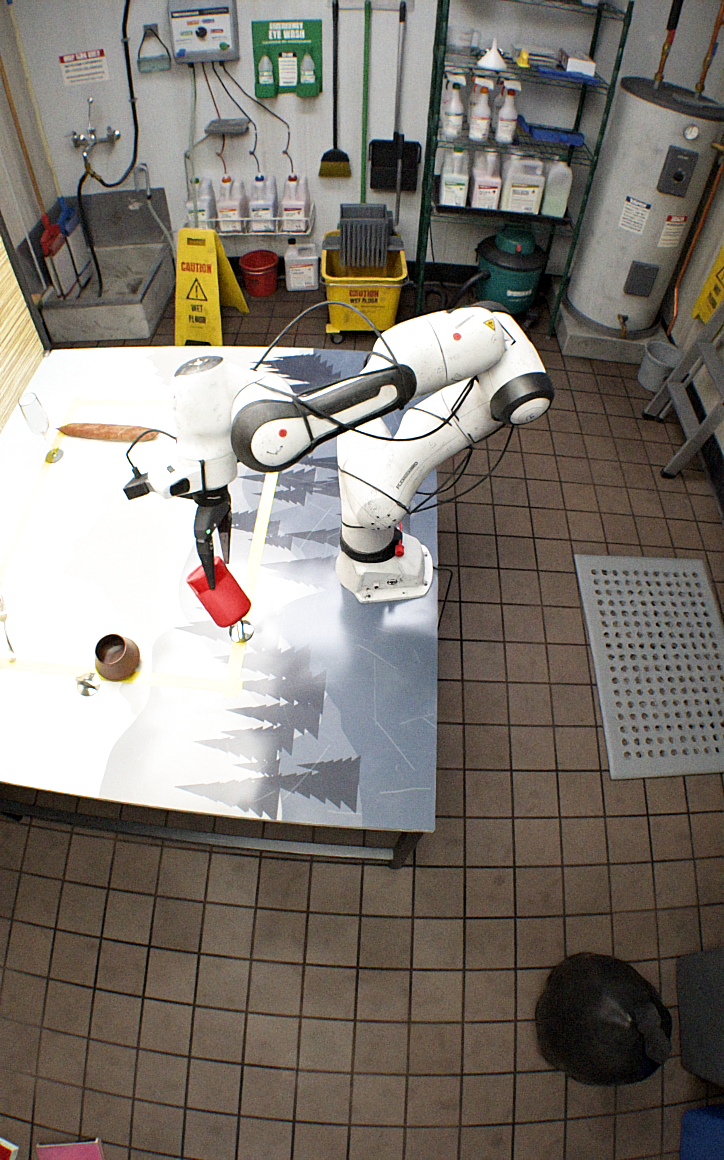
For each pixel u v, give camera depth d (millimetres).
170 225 3140
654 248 2539
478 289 3132
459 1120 1394
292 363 1837
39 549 1459
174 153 2772
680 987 1527
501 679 2134
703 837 1829
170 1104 1392
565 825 1864
